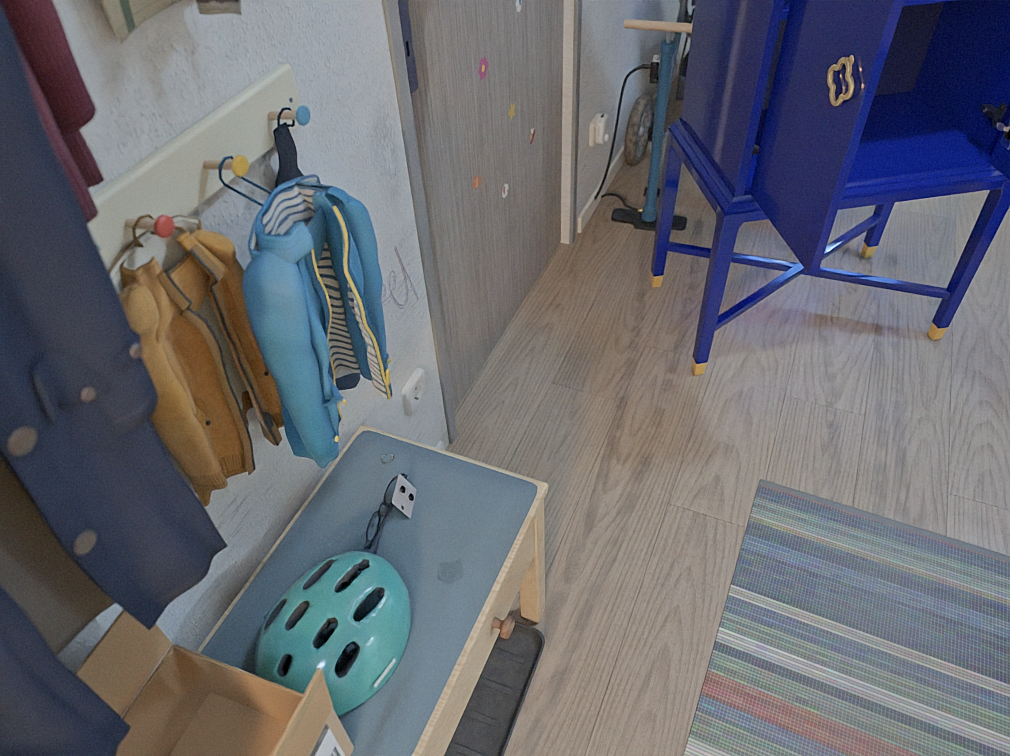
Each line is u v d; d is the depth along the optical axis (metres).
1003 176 1.687
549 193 2.199
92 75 0.721
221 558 1.113
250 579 1.151
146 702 0.877
